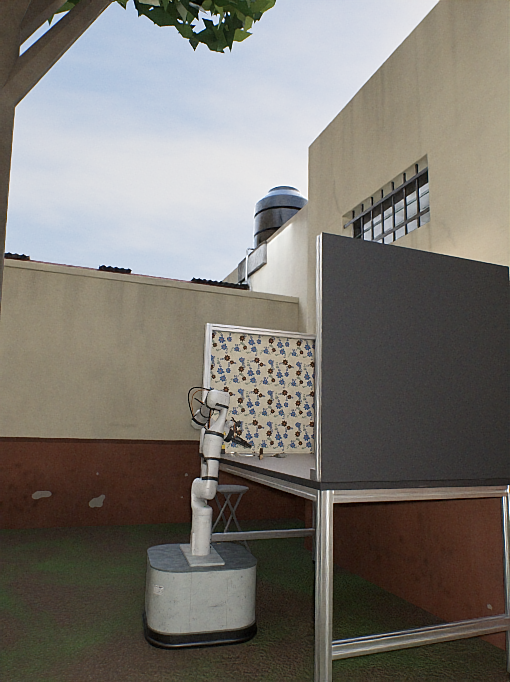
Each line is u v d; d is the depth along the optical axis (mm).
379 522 2780
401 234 4125
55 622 2101
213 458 2231
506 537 1780
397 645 1535
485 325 1840
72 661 1757
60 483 4093
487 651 1920
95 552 3289
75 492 4126
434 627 1620
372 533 2832
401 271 1739
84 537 3712
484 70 2305
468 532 2167
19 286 4200
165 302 4661
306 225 5157
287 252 5571
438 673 1738
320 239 1659
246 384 3227
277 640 1995
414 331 1720
